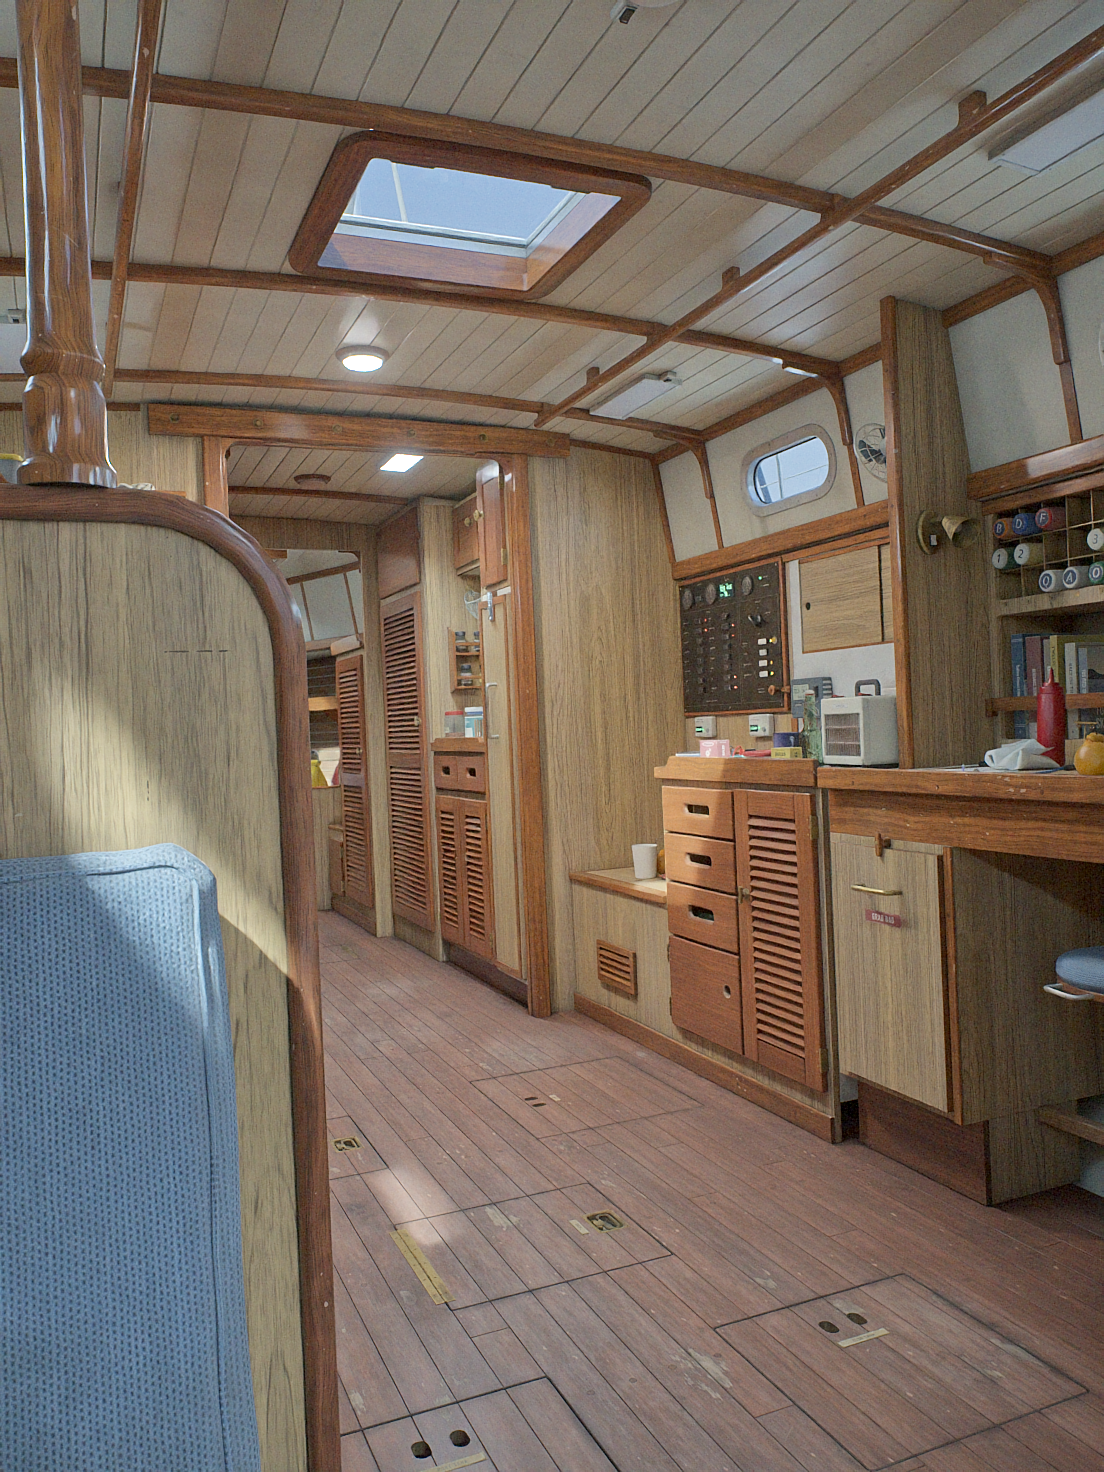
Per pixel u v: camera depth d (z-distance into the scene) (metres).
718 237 2.296
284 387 3.119
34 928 0.631
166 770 0.738
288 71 1.664
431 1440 1.517
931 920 2.164
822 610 3.213
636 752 3.865
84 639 0.720
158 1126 0.625
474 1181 2.374
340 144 1.876
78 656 0.718
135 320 2.604
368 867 5.293
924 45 1.666
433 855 4.648
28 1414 0.565
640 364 3.053
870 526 2.969
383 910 5.249
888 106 1.824
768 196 2.071
